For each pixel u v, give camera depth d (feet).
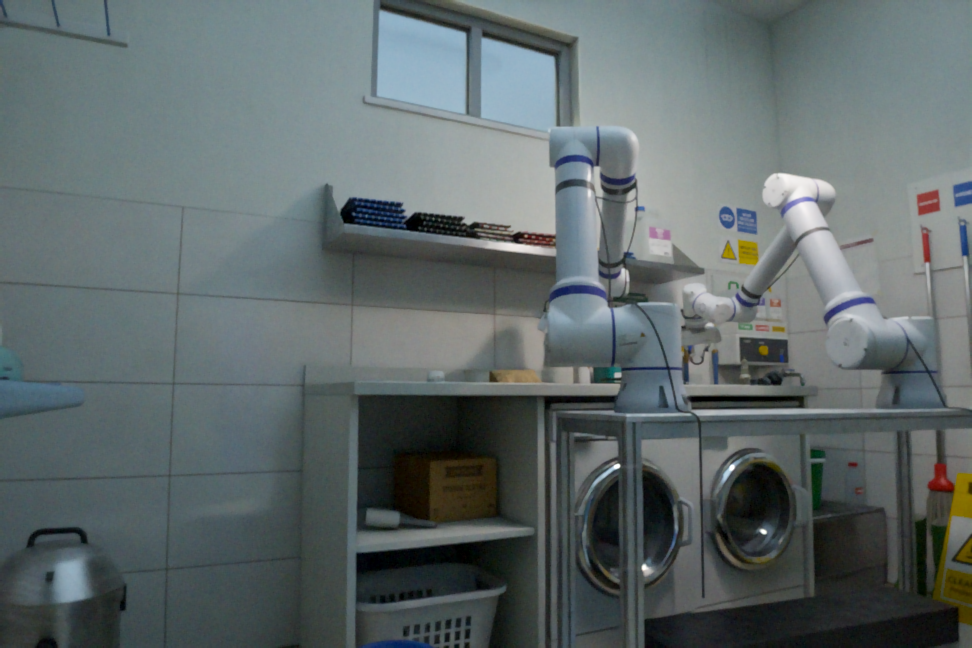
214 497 7.107
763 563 7.891
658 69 10.708
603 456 7.074
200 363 7.177
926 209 9.404
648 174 10.378
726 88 11.411
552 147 6.356
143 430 6.857
